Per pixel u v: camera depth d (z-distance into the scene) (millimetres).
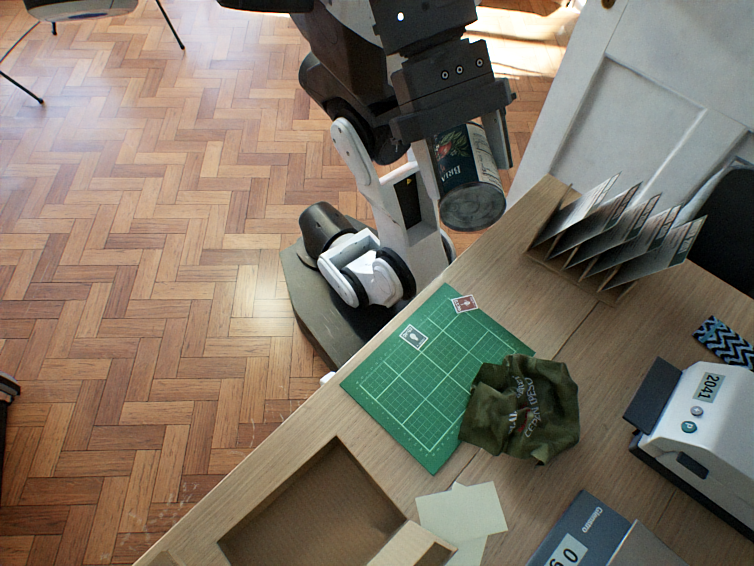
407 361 701
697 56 1146
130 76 2429
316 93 987
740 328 751
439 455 633
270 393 1588
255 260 1864
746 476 518
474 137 495
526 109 2389
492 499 609
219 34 2643
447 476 623
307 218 1550
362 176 961
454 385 684
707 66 1143
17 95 2327
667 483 626
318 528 585
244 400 1573
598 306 764
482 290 773
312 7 631
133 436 1502
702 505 608
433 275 1131
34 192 2010
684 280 796
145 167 2104
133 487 1425
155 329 1697
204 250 1882
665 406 623
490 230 839
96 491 1416
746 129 1163
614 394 688
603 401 682
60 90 2356
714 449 531
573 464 635
